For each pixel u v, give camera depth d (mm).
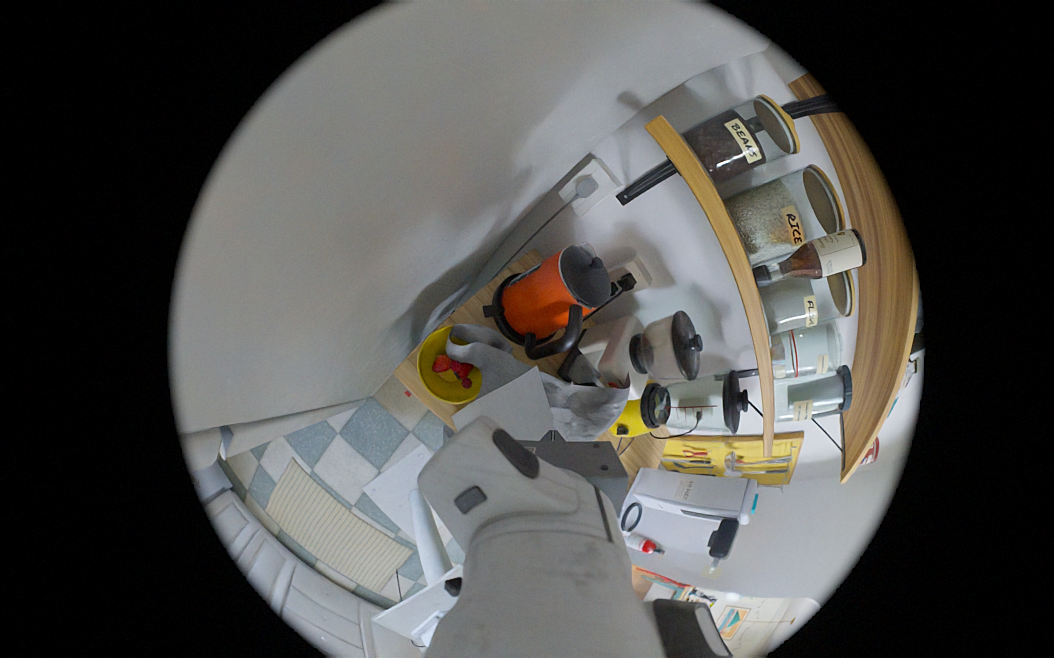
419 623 196
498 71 64
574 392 402
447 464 102
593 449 192
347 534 659
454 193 182
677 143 134
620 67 92
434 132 88
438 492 100
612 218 450
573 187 408
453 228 260
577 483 115
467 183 182
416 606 221
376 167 80
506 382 379
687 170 149
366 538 721
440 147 106
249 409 77
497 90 81
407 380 375
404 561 796
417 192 136
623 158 336
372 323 287
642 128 269
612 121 223
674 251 421
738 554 530
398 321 413
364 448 896
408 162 98
